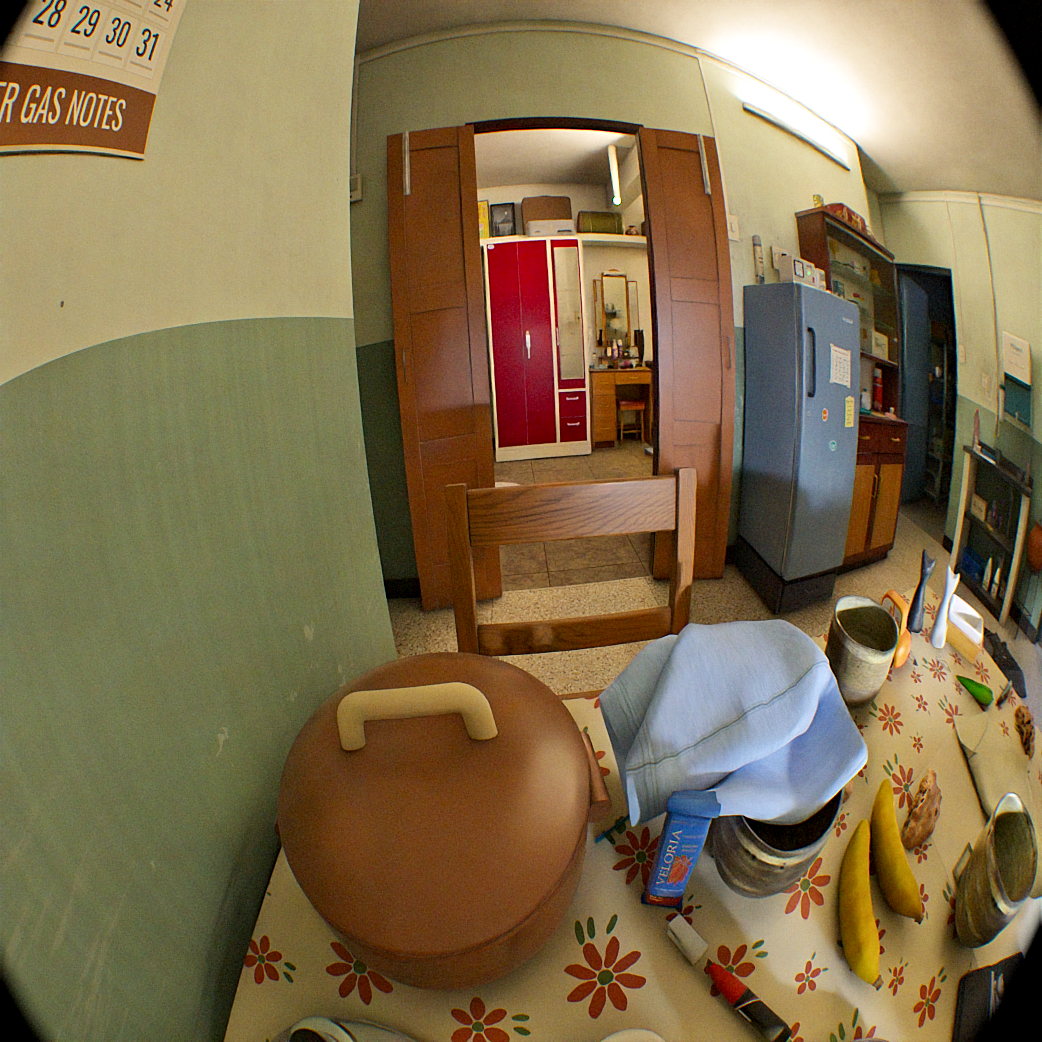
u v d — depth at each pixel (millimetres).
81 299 97
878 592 1588
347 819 201
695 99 1505
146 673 174
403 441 1936
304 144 388
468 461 2038
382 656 723
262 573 362
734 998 130
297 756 251
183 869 153
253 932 193
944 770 141
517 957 179
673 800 209
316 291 488
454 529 573
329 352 544
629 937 218
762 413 1778
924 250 1300
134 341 166
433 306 1805
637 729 309
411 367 1856
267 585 370
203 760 222
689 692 285
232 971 151
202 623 255
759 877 177
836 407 1380
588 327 4791
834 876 172
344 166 535
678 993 162
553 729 273
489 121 1630
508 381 4342
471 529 581
